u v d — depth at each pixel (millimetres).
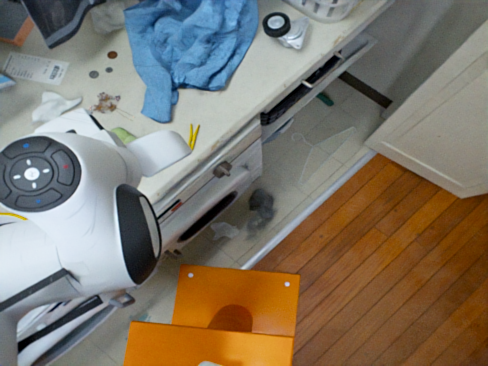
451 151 1388
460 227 1716
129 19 876
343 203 1759
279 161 1808
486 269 1676
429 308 1656
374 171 1782
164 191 898
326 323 1668
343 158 1798
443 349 1622
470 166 1411
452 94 1092
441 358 1616
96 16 977
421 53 1345
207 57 884
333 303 1677
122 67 953
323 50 942
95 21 976
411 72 1473
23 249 335
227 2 836
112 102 936
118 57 959
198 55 862
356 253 1714
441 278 1678
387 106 1802
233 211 1772
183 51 918
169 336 853
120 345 1680
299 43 894
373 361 1625
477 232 1711
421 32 1259
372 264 1702
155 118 913
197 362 840
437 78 1049
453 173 1545
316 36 947
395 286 1679
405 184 1764
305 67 938
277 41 949
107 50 964
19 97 950
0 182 297
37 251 334
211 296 1690
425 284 1676
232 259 1730
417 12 1197
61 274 323
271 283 1689
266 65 938
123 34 971
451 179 1616
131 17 868
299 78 953
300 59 937
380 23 1350
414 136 1442
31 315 900
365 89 1800
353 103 1848
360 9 956
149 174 503
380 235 1724
